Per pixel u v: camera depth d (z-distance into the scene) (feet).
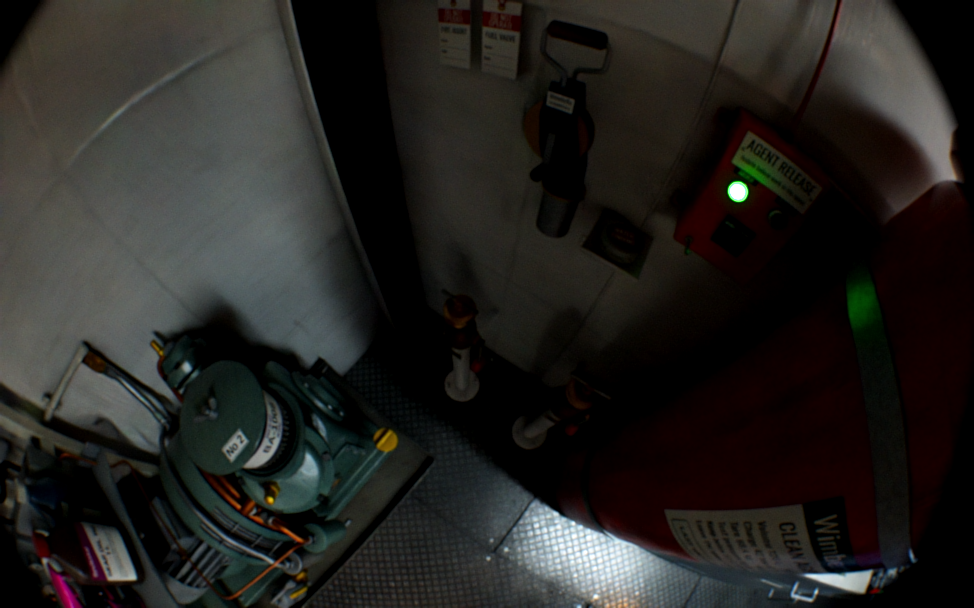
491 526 3.241
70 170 0.615
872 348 0.334
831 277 0.898
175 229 1.459
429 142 2.300
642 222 1.653
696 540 0.961
